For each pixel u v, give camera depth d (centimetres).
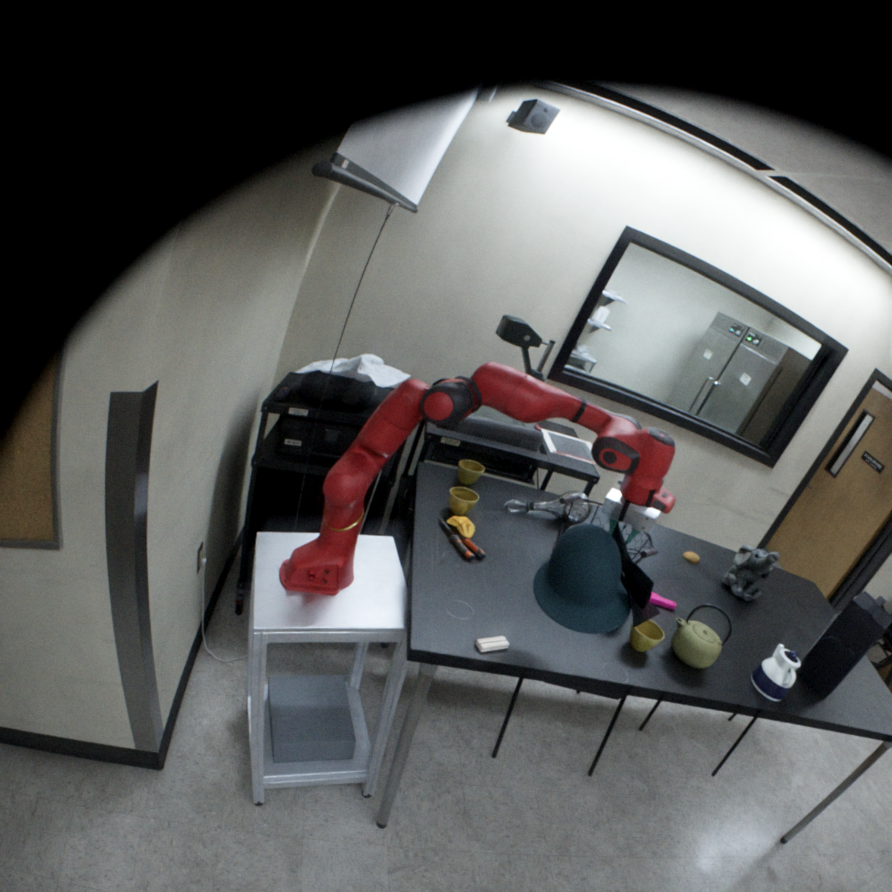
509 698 272.8
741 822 282.0
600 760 270.5
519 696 276.4
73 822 141.3
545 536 199.3
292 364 212.4
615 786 263.5
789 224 192.0
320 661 239.1
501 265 200.2
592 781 259.8
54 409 71.9
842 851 300.4
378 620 150.2
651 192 177.2
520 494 215.4
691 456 302.2
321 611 143.5
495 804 230.2
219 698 203.5
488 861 211.8
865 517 392.1
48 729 142.3
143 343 73.7
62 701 136.5
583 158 158.9
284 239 124.8
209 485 169.7
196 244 68.2
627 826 250.7
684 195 179.1
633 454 119.5
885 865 309.1
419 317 212.8
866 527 391.5
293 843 181.9
